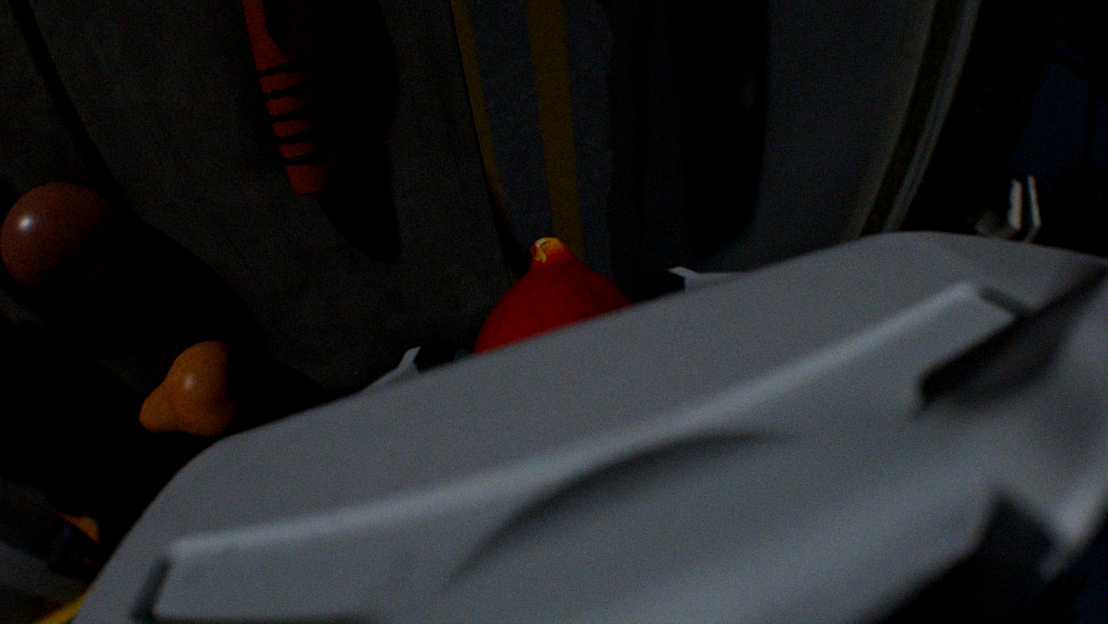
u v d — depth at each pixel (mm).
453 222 256
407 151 204
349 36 140
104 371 136
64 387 113
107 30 55
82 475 141
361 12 135
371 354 282
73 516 119
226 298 181
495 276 310
